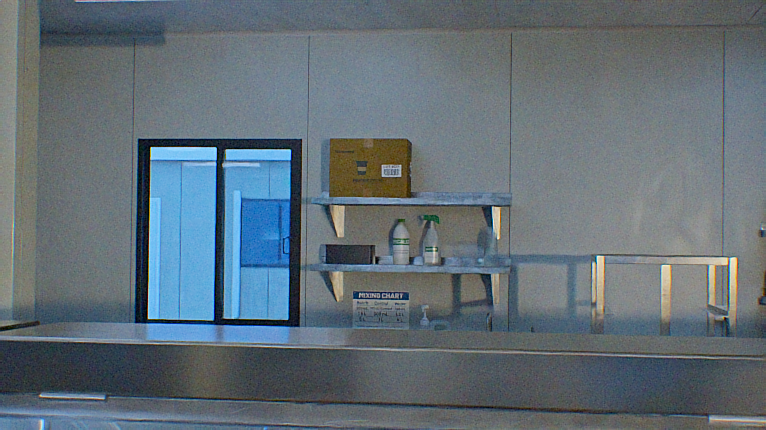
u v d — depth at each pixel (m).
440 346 1.209
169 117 6.506
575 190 6.183
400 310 6.297
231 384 1.226
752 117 6.064
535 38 6.230
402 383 1.201
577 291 6.171
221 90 6.467
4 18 3.344
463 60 6.282
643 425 1.151
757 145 6.057
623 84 6.160
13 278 3.327
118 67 6.554
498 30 6.257
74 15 6.065
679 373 1.162
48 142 6.603
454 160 6.277
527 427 1.160
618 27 6.168
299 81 6.406
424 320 6.128
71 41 6.597
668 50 6.131
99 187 6.555
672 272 6.104
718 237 6.075
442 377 1.195
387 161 6.060
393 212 6.318
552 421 1.165
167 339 1.251
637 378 1.168
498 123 6.248
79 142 6.577
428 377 1.197
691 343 1.283
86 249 6.558
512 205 6.228
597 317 3.686
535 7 5.707
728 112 6.081
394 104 6.329
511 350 1.187
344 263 6.126
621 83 6.161
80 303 6.556
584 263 6.169
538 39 6.228
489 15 5.926
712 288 4.118
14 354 1.261
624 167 6.150
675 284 6.100
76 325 1.430
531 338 1.323
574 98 6.194
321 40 6.394
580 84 6.191
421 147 6.304
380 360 1.205
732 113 6.078
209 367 1.230
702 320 6.077
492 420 1.172
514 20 6.053
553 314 6.186
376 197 6.032
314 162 6.385
